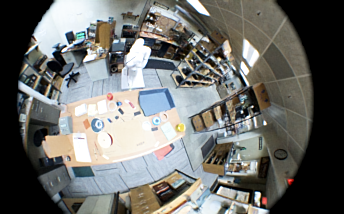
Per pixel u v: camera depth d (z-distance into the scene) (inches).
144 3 24.44
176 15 50.83
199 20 57.90
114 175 25.95
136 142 24.34
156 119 30.42
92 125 16.24
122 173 30.80
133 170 37.03
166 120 33.82
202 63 56.72
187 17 54.29
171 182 34.27
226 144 72.77
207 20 42.71
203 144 82.25
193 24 68.25
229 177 45.85
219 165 43.88
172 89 93.82
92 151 12.51
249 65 38.67
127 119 26.60
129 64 16.17
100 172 20.33
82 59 39.71
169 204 10.80
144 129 27.56
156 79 88.18
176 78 98.17
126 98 29.73
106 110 22.98
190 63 73.98
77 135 10.40
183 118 83.51
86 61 24.42
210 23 45.55
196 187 21.55
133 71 18.51
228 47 37.09
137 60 15.89
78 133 11.20
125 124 25.24
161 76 94.47
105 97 24.51
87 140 13.10
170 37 94.67
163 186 30.65
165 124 33.45
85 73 41.70
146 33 71.54
